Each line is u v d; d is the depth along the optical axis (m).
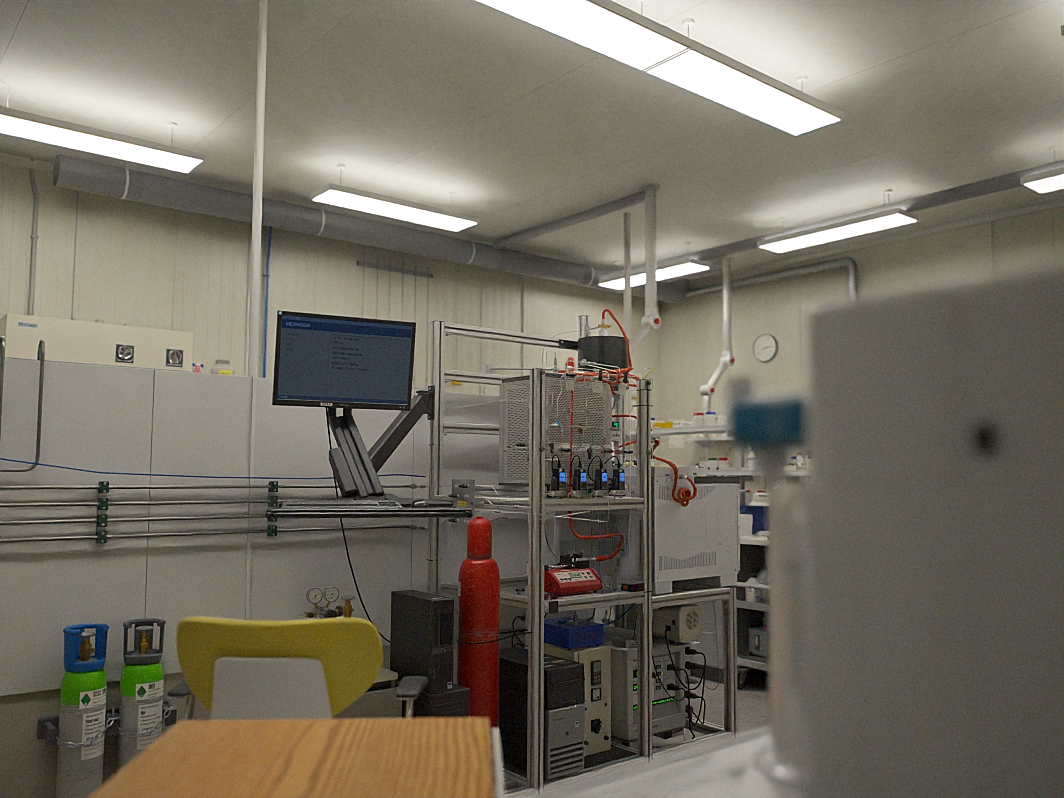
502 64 4.454
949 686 0.626
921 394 0.653
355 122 5.202
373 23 4.057
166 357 5.619
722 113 5.040
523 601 3.418
